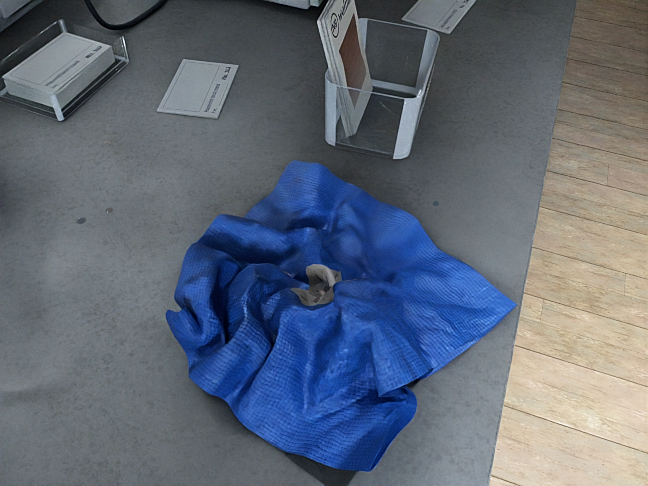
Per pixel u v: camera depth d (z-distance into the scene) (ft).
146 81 2.050
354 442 1.179
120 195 1.701
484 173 1.808
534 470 4.237
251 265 1.406
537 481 4.188
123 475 1.203
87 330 1.415
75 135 1.859
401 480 1.214
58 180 1.731
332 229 1.599
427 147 1.876
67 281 1.504
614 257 5.526
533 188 1.773
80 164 1.777
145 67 2.102
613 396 4.625
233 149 1.841
